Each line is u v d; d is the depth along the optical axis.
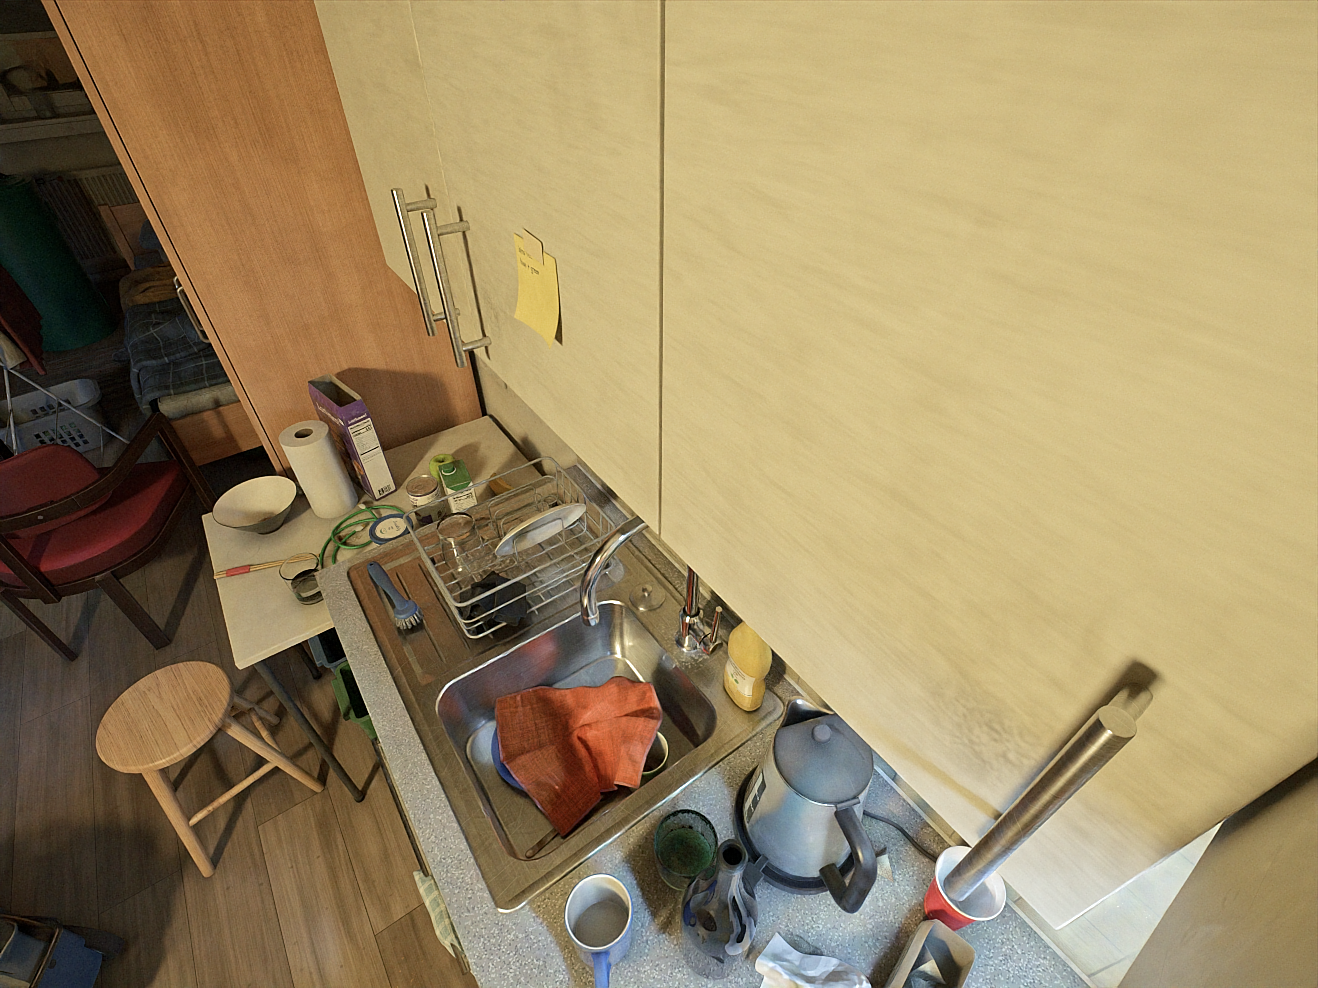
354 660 1.073
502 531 1.223
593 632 1.204
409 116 0.642
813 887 0.797
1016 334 0.219
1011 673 0.278
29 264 3.450
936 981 0.723
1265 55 0.143
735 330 0.345
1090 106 0.175
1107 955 0.698
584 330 0.499
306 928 1.529
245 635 1.311
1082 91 0.176
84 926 1.518
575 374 0.547
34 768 1.816
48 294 3.567
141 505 2.036
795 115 0.258
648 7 0.303
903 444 0.279
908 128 0.221
